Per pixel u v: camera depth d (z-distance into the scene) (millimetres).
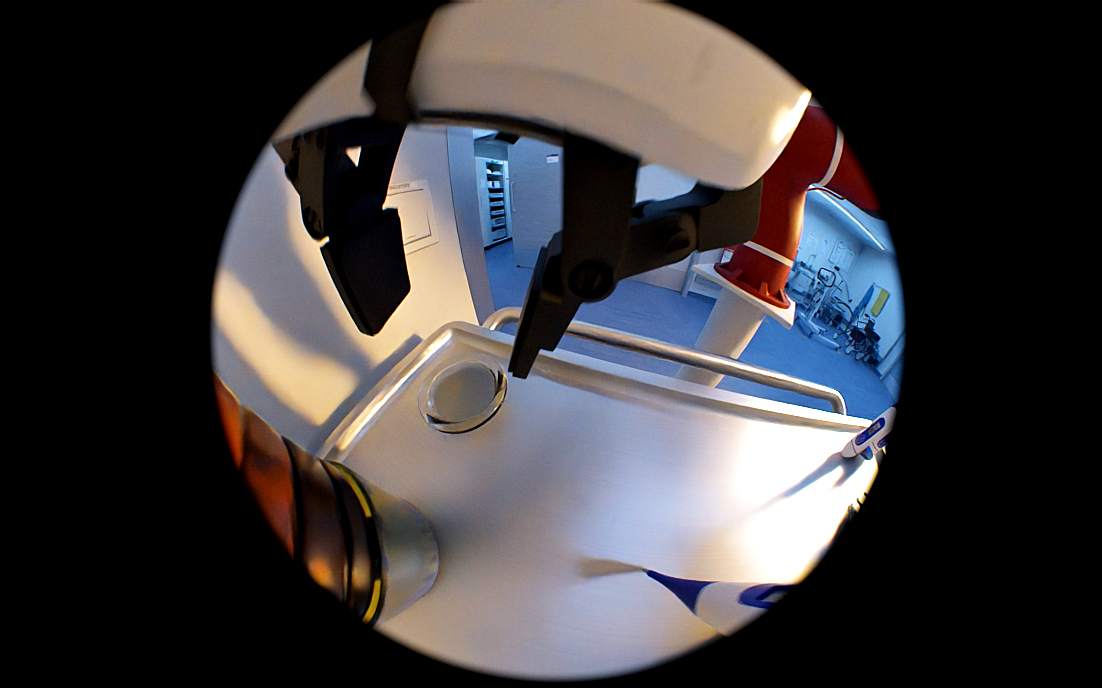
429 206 167
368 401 100
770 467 68
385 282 53
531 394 132
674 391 121
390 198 118
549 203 2204
